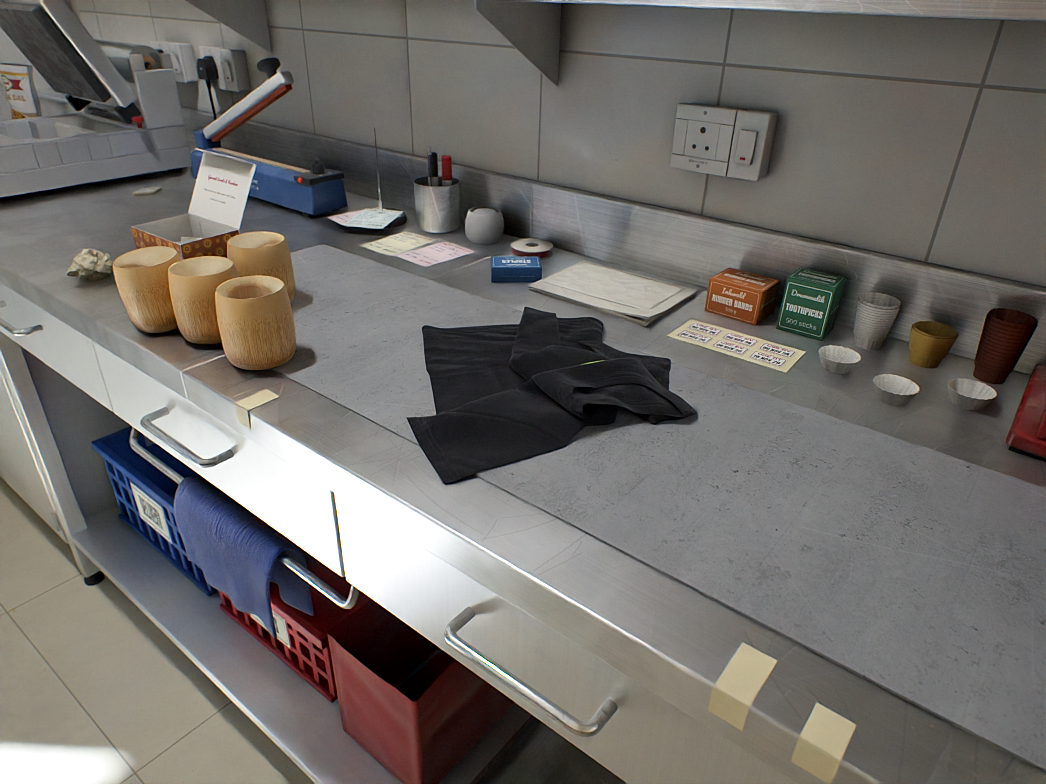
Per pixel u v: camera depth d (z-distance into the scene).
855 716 0.435
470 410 0.699
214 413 0.785
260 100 1.330
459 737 1.134
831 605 0.510
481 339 0.875
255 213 1.347
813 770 0.424
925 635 0.487
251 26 1.451
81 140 1.432
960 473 0.654
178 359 0.824
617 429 0.707
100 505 1.688
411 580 0.688
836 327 0.943
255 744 1.356
